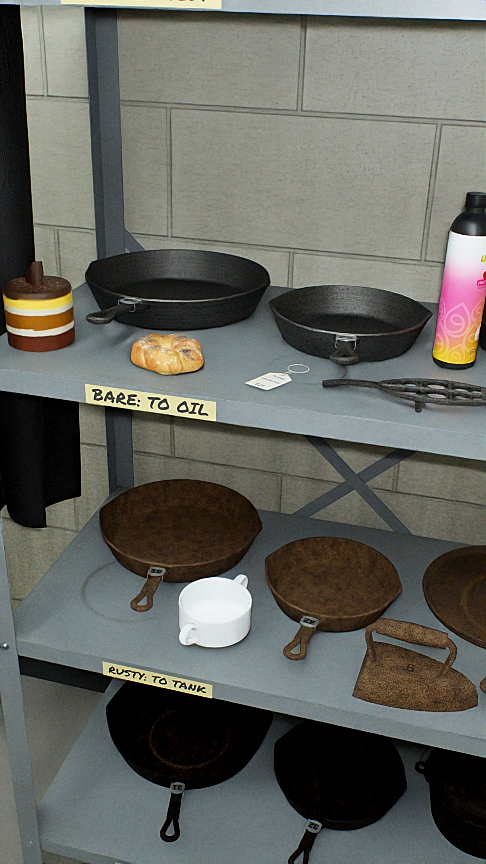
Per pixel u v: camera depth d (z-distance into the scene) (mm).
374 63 1178
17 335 1050
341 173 1253
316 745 1573
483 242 971
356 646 1206
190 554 1389
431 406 944
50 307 1035
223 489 1503
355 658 1184
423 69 1165
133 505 1486
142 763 1524
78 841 1384
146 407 974
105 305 1155
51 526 1696
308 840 1340
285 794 1426
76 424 1420
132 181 1342
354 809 1449
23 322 1037
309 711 1114
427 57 1157
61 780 1492
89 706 1812
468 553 1411
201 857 1364
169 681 1152
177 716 1628
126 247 1382
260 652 1189
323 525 1489
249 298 1153
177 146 1300
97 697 1837
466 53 1143
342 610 1270
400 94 1186
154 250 1324
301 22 1179
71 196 1380
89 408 1550
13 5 1040
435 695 1087
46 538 1713
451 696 1088
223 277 1319
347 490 1472
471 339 1026
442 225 1247
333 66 1193
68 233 1410
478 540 1457
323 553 1378
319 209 1284
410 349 1103
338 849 1385
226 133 1272
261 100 1238
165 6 781
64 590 1302
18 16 1051
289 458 1485
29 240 1140
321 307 1196
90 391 984
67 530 1689
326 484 1488
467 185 1214
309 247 1314
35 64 1302
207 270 1330
